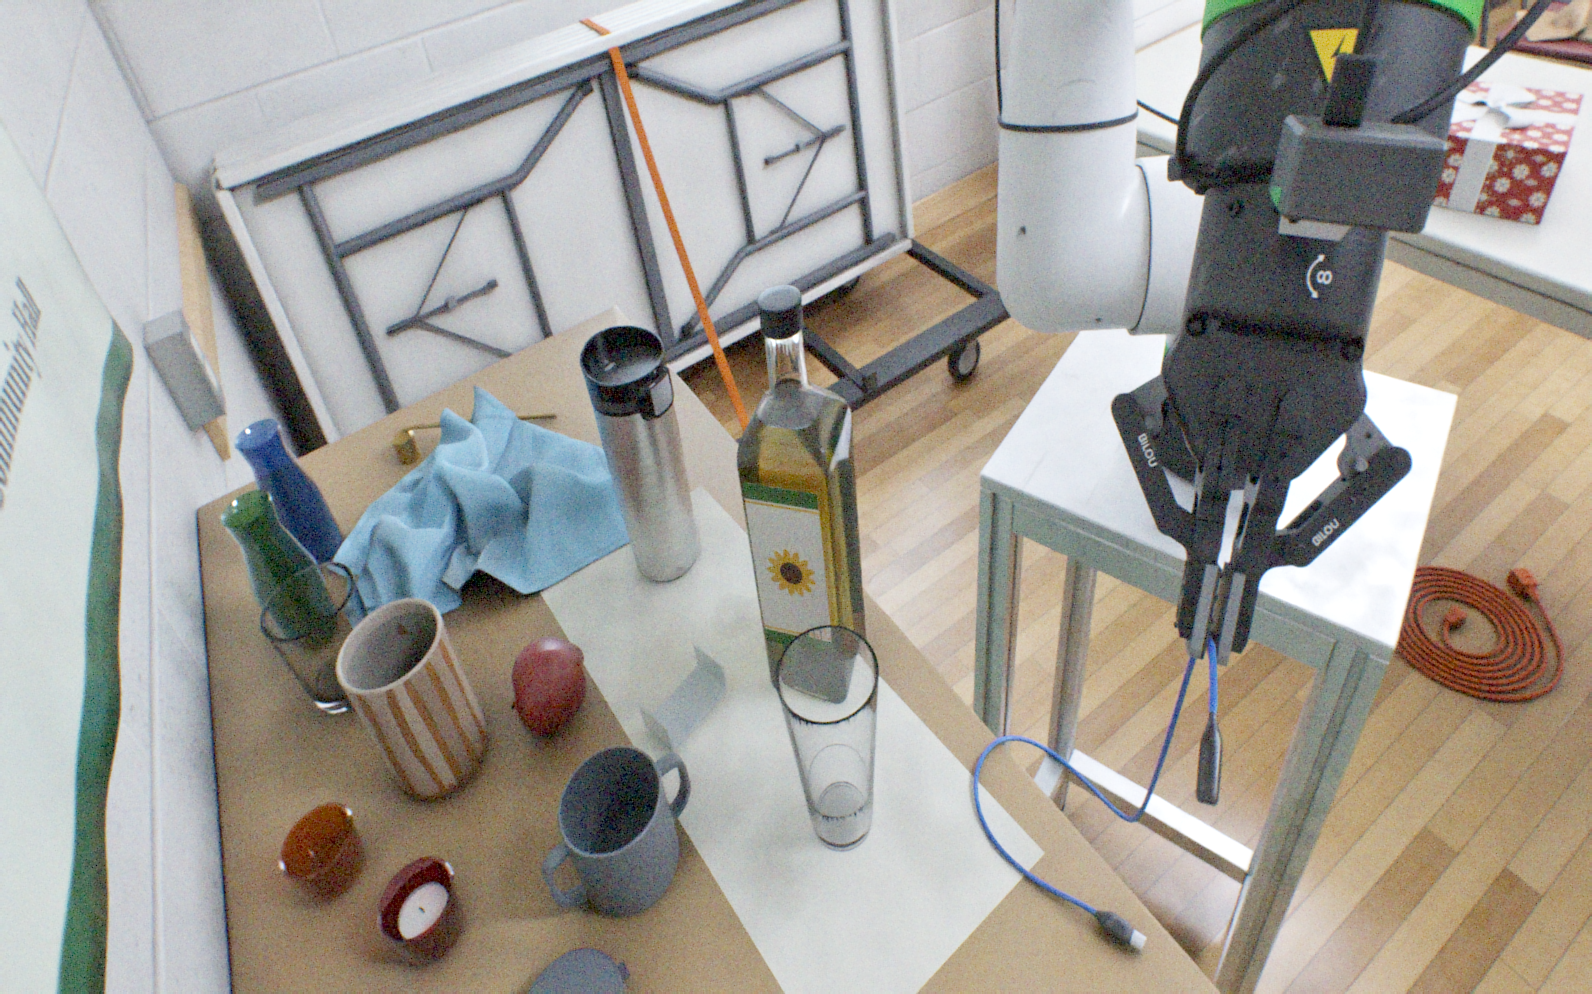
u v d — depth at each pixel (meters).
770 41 2.351
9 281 0.652
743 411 2.218
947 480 2.328
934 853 0.642
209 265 1.957
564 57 2.048
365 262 1.993
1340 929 1.451
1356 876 1.506
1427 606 1.862
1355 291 0.346
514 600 0.879
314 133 1.884
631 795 0.687
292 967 0.647
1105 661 1.873
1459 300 2.575
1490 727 1.659
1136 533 0.838
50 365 0.670
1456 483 2.089
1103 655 1.884
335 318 1.997
